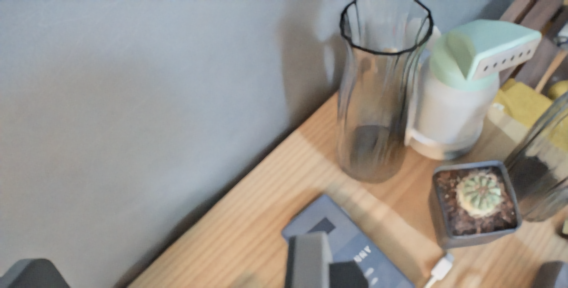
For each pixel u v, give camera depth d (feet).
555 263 1.005
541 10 2.770
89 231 1.068
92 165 0.938
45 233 0.939
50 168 0.844
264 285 1.221
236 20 1.007
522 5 2.593
